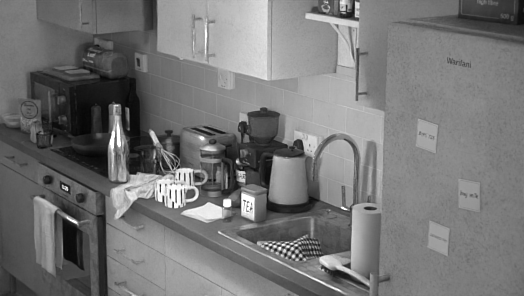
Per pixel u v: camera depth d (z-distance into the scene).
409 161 2.901
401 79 2.885
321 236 4.083
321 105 4.234
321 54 4.078
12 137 5.316
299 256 3.847
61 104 5.276
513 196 2.610
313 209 4.203
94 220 4.617
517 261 2.627
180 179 4.436
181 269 4.132
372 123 3.995
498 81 2.602
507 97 2.585
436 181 2.825
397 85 2.901
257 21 3.964
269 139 4.343
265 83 4.529
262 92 4.556
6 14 5.509
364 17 3.470
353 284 3.441
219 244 3.800
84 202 4.676
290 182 4.138
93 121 5.229
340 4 3.823
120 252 4.459
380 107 3.462
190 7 4.337
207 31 4.189
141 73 5.408
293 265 3.591
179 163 4.835
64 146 5.147
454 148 2.755
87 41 5.791
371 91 3.488
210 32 4.238
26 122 5.373
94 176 4.640
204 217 4.055
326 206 4.242
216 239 3.849
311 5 4.006
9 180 5.487
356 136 4.081
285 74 4.003
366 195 4.077
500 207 2.650
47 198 5.005
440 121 2.784
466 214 2.750
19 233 5.468
